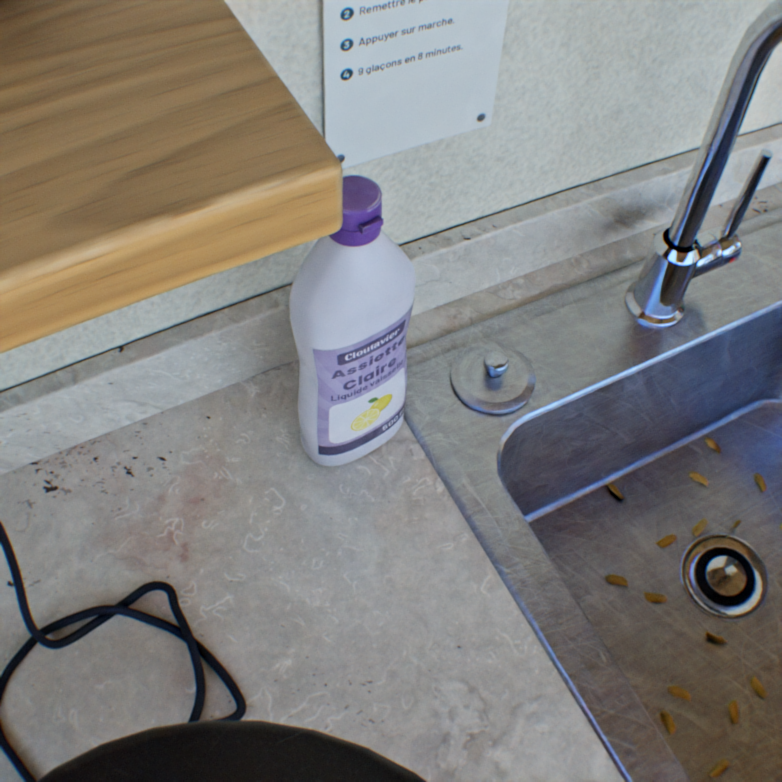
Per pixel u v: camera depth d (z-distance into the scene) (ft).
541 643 1.912
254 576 1.977
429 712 1.817
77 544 1.996
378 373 1.920
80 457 2.129
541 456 2.449
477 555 2.031
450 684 1.854
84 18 0.979
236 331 2.111
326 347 1.747
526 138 2.175
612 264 2.571
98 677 1.820
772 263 2.604
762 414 2.967
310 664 1.867
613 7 1.943
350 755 0.633
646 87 2.232
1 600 1.904
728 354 2.580
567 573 2.609
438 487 2.129
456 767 1.751
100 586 1.941
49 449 2.102
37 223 0.780
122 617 1.903
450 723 1.805
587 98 2.160
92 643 1.863
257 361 2.242
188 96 0.892
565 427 2.389
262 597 1.950
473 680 1.861
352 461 2.159
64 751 1.721
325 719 1.799
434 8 1.697
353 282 1.640
